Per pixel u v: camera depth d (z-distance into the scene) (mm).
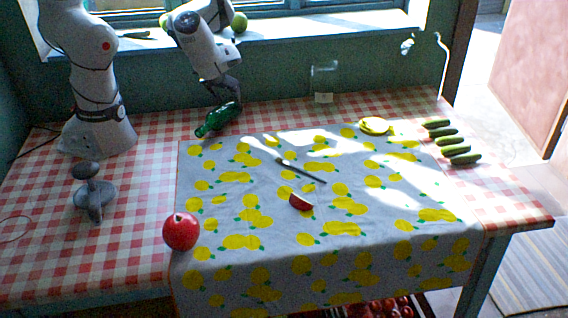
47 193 1102
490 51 3528
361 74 1496
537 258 1847
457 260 1018
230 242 960
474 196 1066
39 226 1010
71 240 974
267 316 1021
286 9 1503
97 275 896
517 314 1641
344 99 1455
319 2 1517
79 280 887
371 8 1546
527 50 2494
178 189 1104
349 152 1217
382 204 1048
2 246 964
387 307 1537
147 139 1287
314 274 958
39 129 1340
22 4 1199
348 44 1420
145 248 952
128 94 1394
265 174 1146
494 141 2533
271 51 1388
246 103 1445
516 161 2381
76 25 997
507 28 2724
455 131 1264
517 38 2589
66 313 1487
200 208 1048
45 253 945
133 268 909
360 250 943
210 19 1144
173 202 1067
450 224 990
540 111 2362
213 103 1465
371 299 1055
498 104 2865
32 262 926
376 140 1261
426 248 971
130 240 971
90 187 1032
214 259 921
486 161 1175
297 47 1395
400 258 976
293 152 1221
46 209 1055
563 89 2174
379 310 1581
